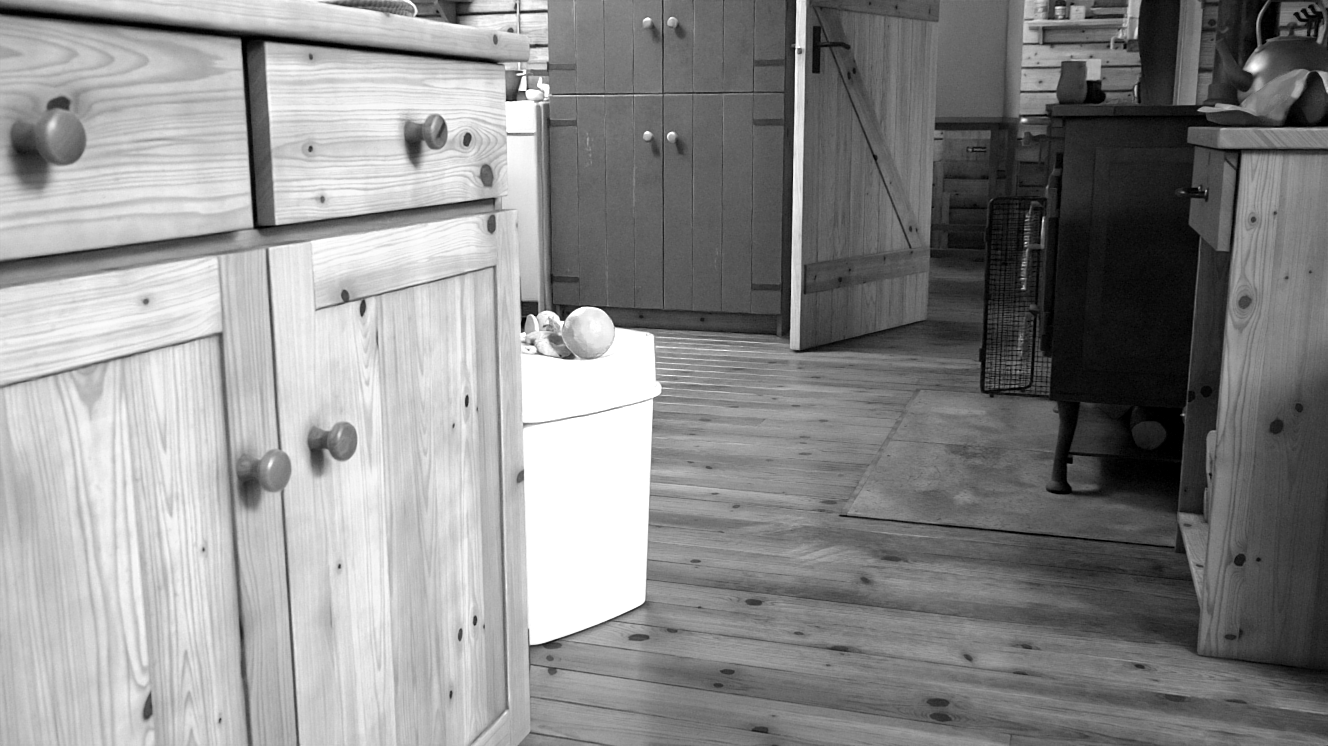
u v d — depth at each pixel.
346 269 1.029
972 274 6.420
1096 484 2.677
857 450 2.972
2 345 0.701
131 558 0.816
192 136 0.842
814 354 4.209
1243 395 1.740
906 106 4.580
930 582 2.117
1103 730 1.600
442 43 1.134
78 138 0.702
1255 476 1.754
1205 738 1.579
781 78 4.369
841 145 4.279
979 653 1.834
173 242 0.858
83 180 0.752
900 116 4.556
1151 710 1.655
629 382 1.894
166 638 0.853
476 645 1.316
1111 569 2.176
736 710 1.657
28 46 0.707
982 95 5.331
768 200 4.464
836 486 2.678
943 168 7.114
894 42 4.461
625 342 1.918
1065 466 2.616
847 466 2.835
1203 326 2.174
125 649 0.815
